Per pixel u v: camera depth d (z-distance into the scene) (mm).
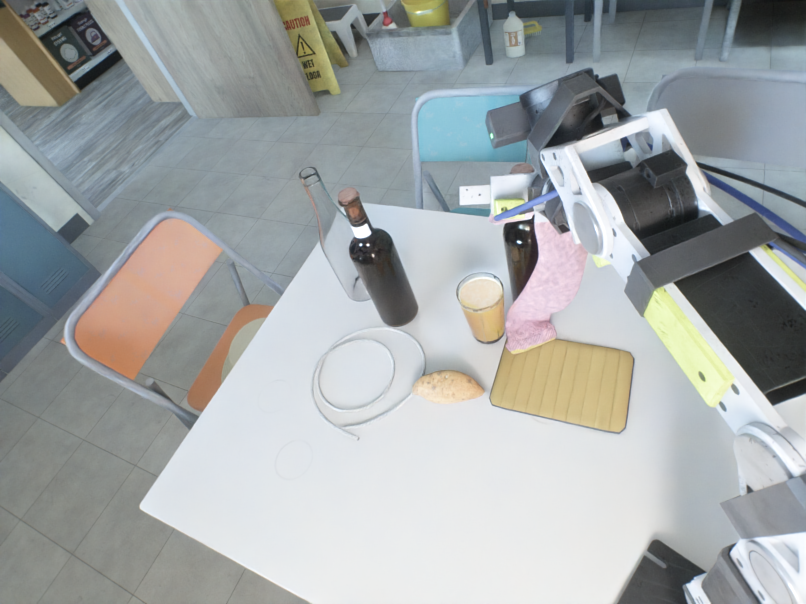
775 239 296
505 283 940
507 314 838
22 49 3917
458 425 786
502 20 3230
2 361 2212
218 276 2319
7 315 2199
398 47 3006
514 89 1224
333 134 2858
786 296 281
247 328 1332
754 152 1110
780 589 276
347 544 715
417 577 666
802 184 1833
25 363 2268
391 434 804
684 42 2579
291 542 736
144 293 1223
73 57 4264
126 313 1185
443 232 1066
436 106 1334
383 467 773
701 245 305
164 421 1868
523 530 671
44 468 1868
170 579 1493
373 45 3064
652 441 701
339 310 999
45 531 1699
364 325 959
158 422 1872
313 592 686
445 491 728
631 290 329
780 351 265
